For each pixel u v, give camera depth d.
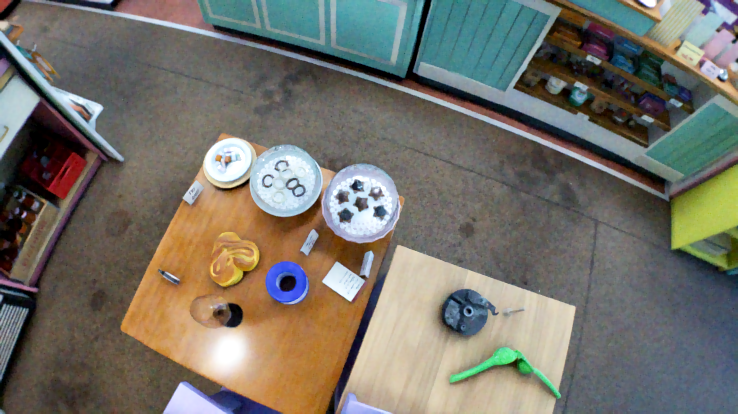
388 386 0.842
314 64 2.229
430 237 1.833
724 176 1.555
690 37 1.259
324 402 0.853
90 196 1.805
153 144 1.954
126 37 2.289
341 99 2.131
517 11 1.482
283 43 2.250
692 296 1.755
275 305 0.943
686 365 1.586
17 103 1.167
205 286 0.949
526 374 0.862
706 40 1.255
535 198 1.952
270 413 1.148
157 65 2.186
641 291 1.762
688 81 1.451
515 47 1.669
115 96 2.078
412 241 1.820
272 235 1.018
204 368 0.863
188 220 1.019
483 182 1.971
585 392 1.543
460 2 1.565
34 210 1.576
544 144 2.098
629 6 1.169
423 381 0.850
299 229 1.030
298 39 2.105
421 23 1.901
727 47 1.201
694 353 1.613
